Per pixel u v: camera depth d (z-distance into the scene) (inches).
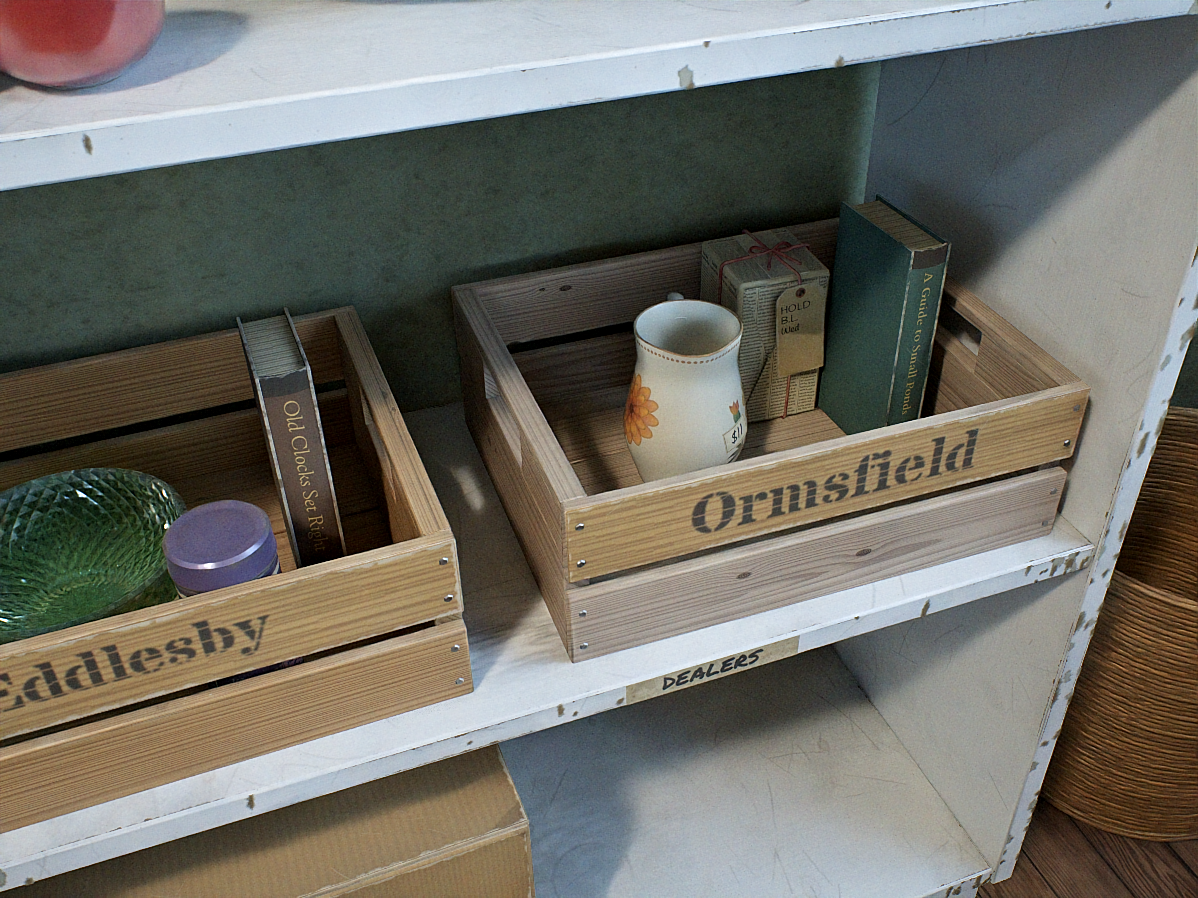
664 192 35.33
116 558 29.85
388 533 30.44
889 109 34.76
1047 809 45.22
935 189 33.44
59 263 30.18
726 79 18.90
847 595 28.82
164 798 24.31
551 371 34.82
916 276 28.85
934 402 33.37
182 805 24.16
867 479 26.88
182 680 23.14
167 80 17.31
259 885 28.33
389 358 35.23
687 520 25.68
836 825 40.28
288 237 31.96
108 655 22.14
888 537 28.32
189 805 24.16
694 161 35.09
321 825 29.69
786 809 40.85
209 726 24.09
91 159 16.17
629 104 33.29
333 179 31.48
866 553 28.39
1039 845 43.94
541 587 28.78
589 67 17.97
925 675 40.32
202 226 30.95
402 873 28.90
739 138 35.18
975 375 31.14
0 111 16.38
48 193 29.12
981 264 32.17
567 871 39.04
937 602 29.11
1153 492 47.50
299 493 26.25
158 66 17.85
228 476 32.57
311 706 24.84
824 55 19.28
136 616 22.04
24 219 29.27
